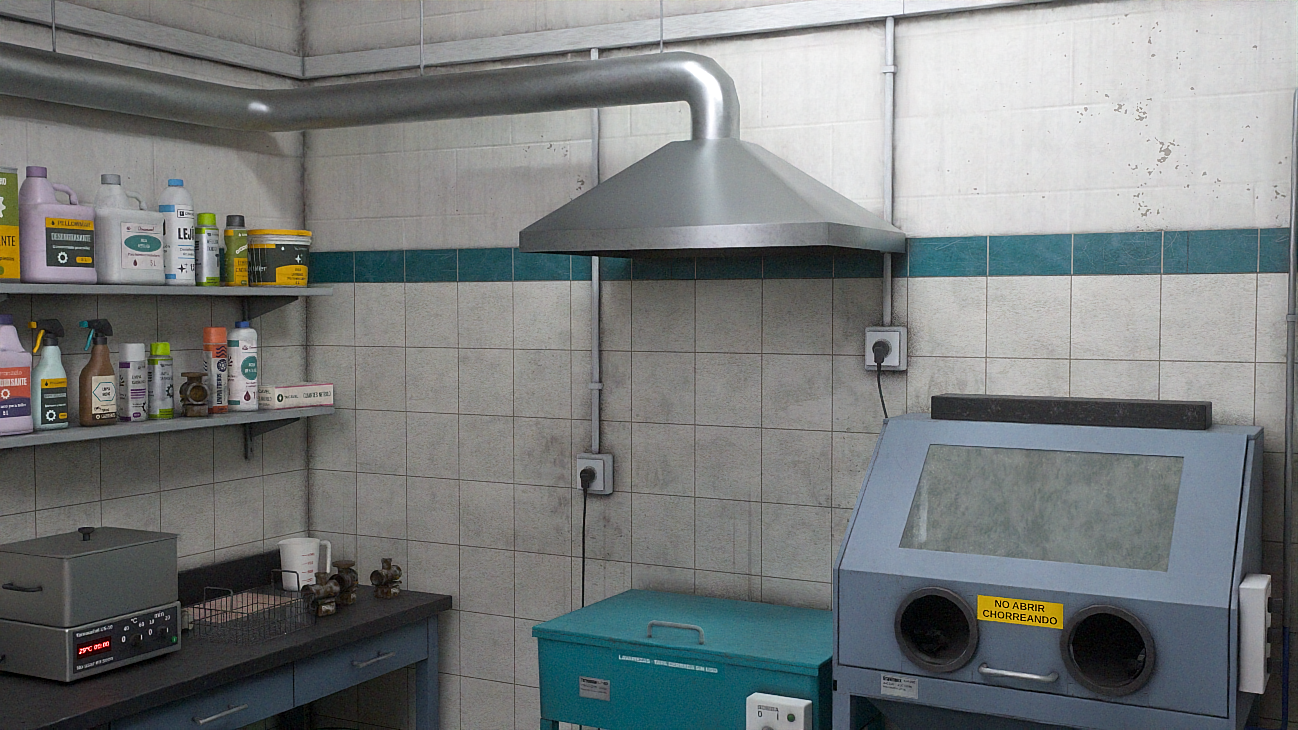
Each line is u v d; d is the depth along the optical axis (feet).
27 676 10.572
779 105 11.795
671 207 10.384
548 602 13.107
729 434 12.120
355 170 14.049
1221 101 10.136
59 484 11.798
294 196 14.260
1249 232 10.051
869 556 9.645
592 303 12.647
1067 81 10.648
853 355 11.538
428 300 13.642
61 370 11.217
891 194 11.265
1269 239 9.991
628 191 10.703
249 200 13.702
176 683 10.359
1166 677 8.643
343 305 14.165
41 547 10.564
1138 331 10.447
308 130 14.324
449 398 13.568
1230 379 10.157
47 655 10.326
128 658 10.713
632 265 12.511
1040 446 9.870
